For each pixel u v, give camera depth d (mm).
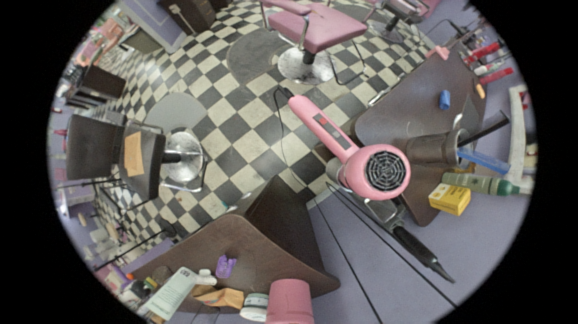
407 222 314
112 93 919
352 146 190
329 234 540
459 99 256
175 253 234
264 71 1090
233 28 1130
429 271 123
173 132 1073
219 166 1061
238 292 225
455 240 135
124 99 1095
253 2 1164
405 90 254
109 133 434
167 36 855
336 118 1079
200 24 980
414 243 157
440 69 261
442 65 262
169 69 1106
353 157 167
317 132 203
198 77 1097
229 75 1096
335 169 282
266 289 231
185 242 237
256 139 1071
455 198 168
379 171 147
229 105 1083
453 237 146
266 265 236
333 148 201
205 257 235
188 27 971
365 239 379
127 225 1011
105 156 426
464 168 127
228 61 1094
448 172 246
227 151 1066
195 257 235
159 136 573
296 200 851
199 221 1037
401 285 138
